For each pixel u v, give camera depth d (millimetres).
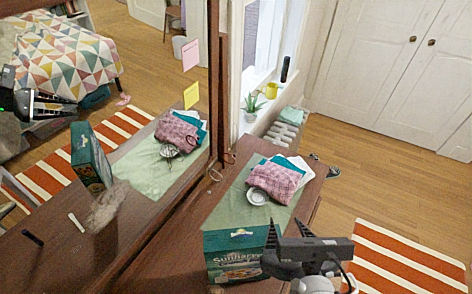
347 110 2609
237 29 919
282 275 440
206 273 825
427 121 2274
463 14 1717
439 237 1793
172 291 786
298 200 1032
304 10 1568
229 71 1006
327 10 2122
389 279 1581
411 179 2170
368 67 2243
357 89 2419
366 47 2150
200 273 825
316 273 409
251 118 1462
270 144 1270
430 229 1837
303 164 1148
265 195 1033
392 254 1694
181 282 805
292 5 1577
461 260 1679
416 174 2211
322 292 372
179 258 859
